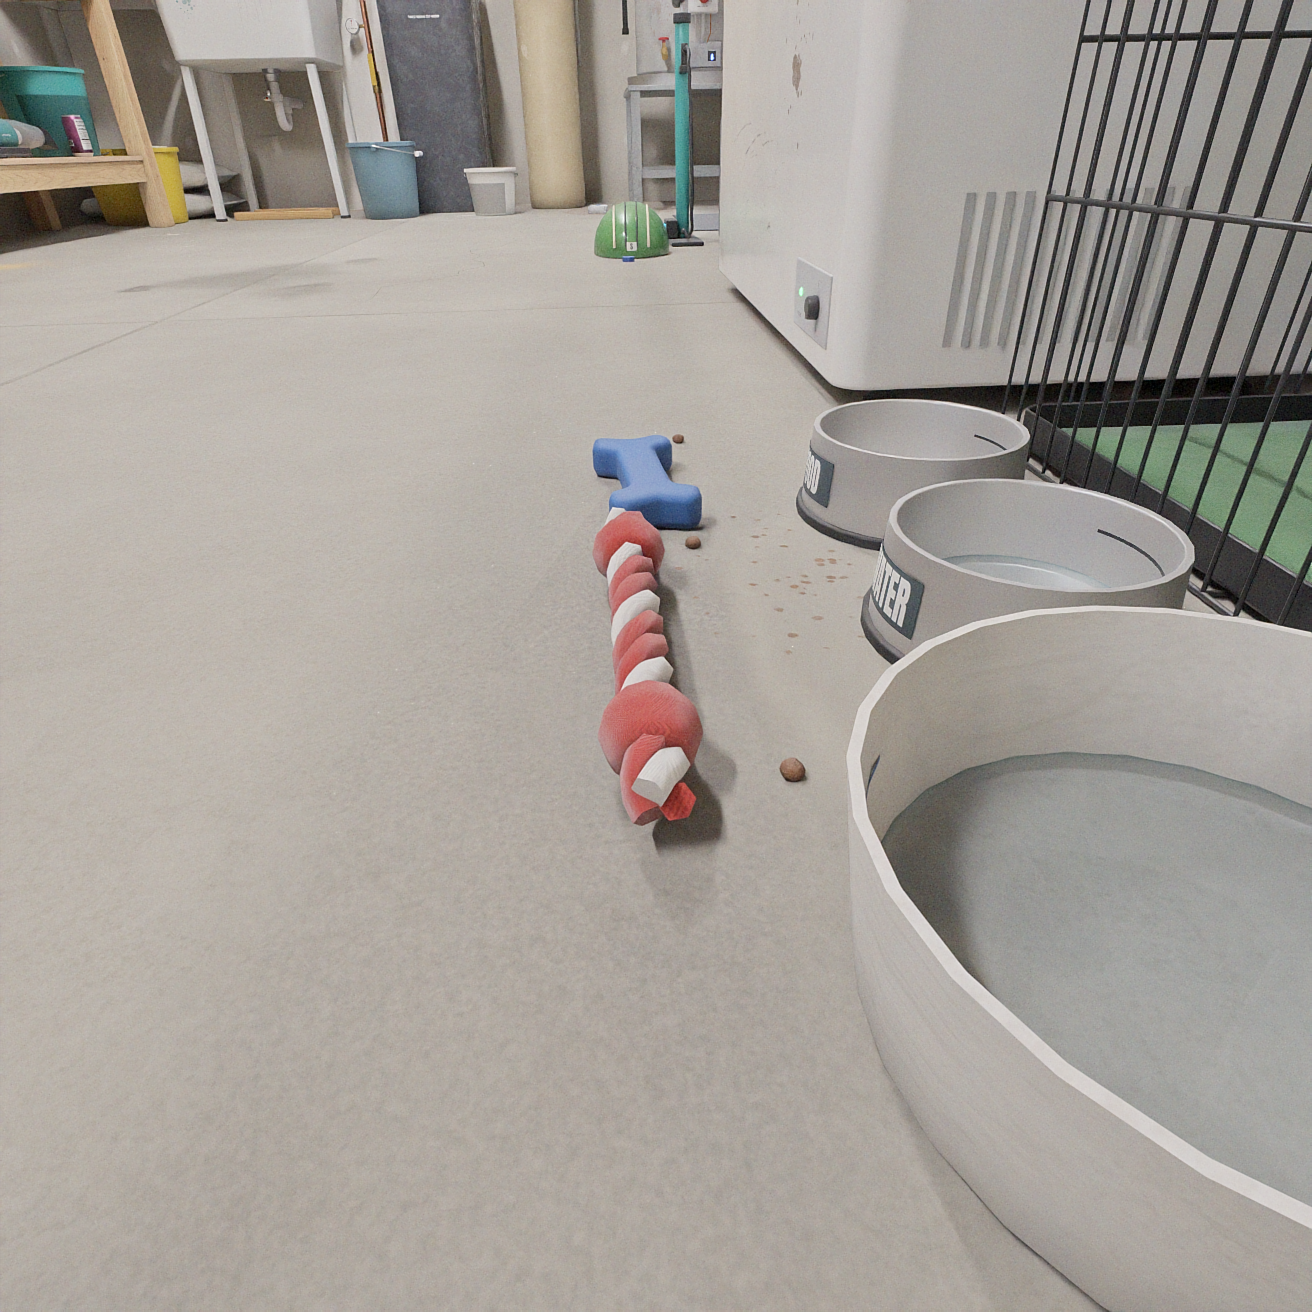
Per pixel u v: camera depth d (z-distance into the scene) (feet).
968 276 2.478
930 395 2.962
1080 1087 0.523
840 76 2.423
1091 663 1.075
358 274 6.211
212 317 4.715
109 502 2.225
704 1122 0.784
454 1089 0.816
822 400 2.937
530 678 1.444
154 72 11.905
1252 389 2.936
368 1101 0.808
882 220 2.384
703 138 12.744
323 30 10.714
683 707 1.134
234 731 1.330
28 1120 0.799
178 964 0.950
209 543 1.976
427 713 1.361
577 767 1.235
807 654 1.491
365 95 12.196
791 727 1.307
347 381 3.335
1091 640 1.061
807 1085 0.812
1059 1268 0.652
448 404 3.001
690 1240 0.700
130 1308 0.667
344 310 4.822
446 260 6.862
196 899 1.032
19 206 10.544
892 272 2.459
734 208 4.445
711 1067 0.830
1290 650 0.994
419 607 1.677
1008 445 1.967
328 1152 0.768
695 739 1.134
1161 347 2.627
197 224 11.046
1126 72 2.224
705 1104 0.798
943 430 2.134
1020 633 1.041
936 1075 0.678
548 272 6.070
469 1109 0.799
